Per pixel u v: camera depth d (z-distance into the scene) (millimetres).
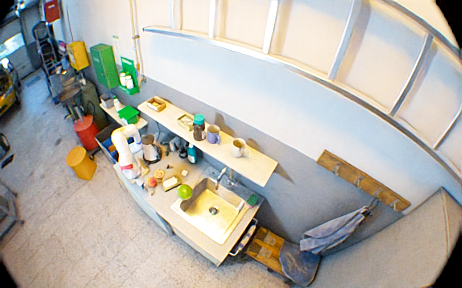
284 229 1505
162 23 942
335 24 487
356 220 766
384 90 499
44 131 2719
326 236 963
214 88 1034
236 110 1036
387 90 490
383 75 473
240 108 1010
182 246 1817
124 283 1387
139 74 1331
